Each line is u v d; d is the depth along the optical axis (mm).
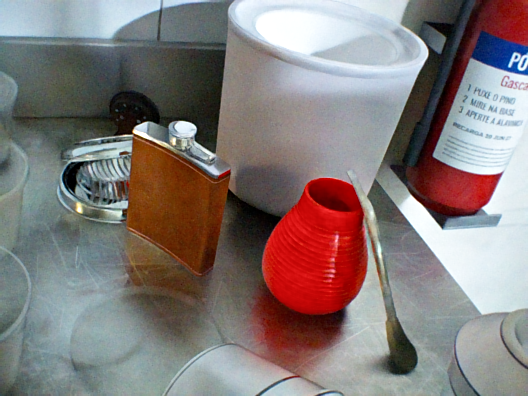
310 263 496
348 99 539
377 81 534
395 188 1034
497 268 1269
